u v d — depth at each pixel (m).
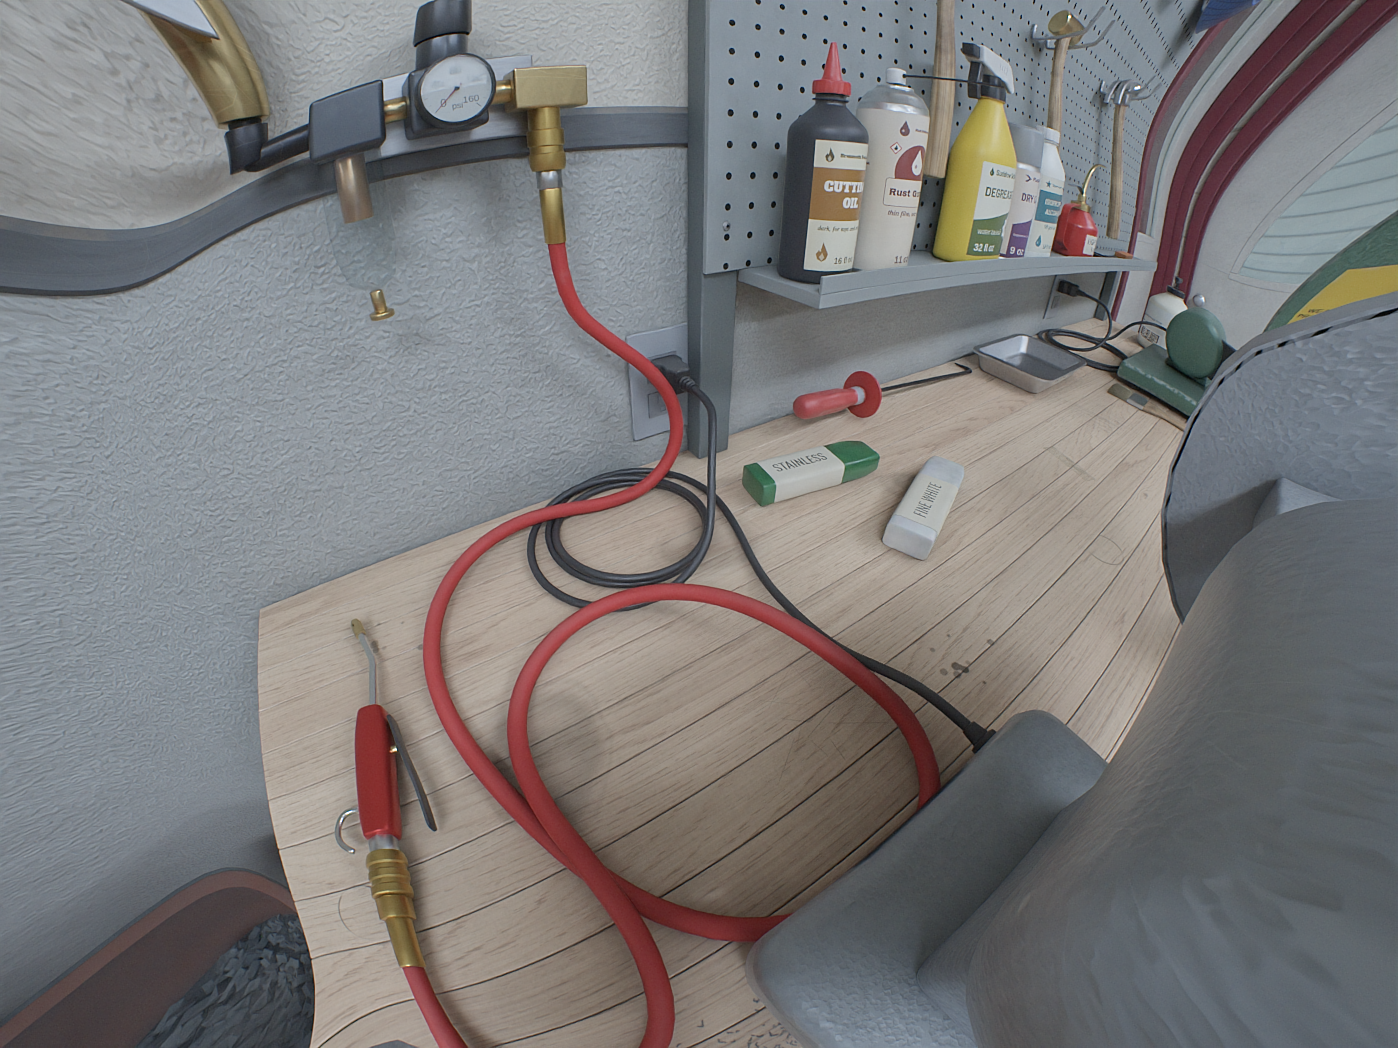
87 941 0.421
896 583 0.402
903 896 0.172
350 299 0.307
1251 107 1.081
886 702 0.291
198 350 0.255
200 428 0.282
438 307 0.346
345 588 0.400
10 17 0.150
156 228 0.185
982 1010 0.063
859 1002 0.138
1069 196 0.664
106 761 0.317
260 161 0.188
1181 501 0.211
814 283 0.392
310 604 0.384
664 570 0.398
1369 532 0.072
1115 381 0.752
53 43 0.153
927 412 0.633
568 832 0.237
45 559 0.226
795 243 0.378
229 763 0.427
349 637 0.360
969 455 0.552
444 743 0.296
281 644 0.349
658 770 0.287
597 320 0.423
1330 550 0.072
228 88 0.151
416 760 0.286
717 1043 0.167
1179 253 1.422
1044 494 0.493
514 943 0.207
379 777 0.254
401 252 0.310
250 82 0.156
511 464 0.455
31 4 0.150
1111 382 0.747
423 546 0.443
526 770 0.266
